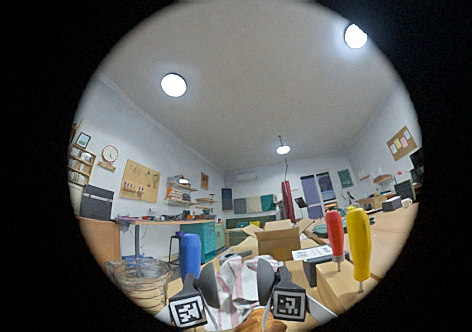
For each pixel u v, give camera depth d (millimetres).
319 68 1380
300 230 454
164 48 967
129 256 997
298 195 4092
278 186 4419
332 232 176
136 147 1629
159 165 2088
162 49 969
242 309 147
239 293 160
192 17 721
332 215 186
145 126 1839
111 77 986
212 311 134
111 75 960
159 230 1738
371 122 2371
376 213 579
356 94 1726
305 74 1502
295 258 259
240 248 654
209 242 2044
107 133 1128
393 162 1834
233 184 4942
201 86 1609
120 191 1232
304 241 606
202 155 3622
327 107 2128
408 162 1363
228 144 3213
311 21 779
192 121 2277
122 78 1092
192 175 3095
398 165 1677
